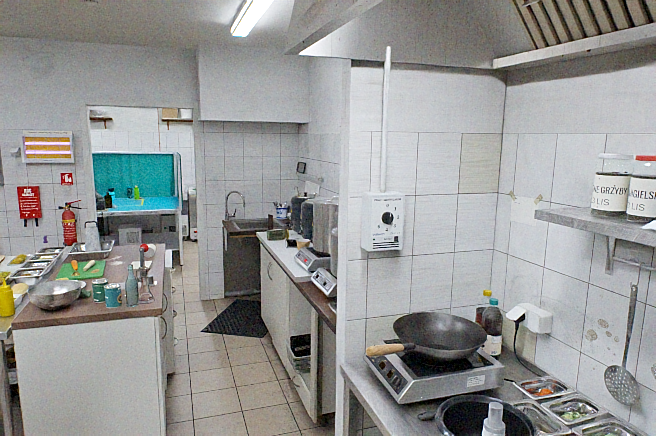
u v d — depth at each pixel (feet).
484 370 5.269
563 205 5.368
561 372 5.505
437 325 6.048
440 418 4.116
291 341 10.371
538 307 5.812
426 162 5.990
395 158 5.837
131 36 12.928
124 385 7.553
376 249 5.695
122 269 9.599
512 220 6.178
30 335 6.969
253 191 16.253
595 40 4.488
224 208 16.029
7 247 14.107
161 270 9.569
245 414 9.700
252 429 9.208
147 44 14.056
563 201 5.366
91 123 24.401
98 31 12.351
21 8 10.157
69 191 14.386
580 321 5.213
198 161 15.441
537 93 5.689
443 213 6.211
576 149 5.162
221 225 16.097
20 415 8.476
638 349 4.568
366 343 6.175
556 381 5.286
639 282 4.526
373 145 5.709
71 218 14.198
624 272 4.673
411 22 5.471
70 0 9.486
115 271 9.453
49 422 7.276
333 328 7.410
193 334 13.536
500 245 6.441
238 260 16.515
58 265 10.276
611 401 4.880
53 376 7.176
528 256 5.938
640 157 3.930
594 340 5.047
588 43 4.564
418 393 5.050
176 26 11.645
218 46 13.827
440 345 5.829
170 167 23.688
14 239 14.131
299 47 4.679
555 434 4.308
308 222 12.101
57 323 7.049
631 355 4.640
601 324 4.955
